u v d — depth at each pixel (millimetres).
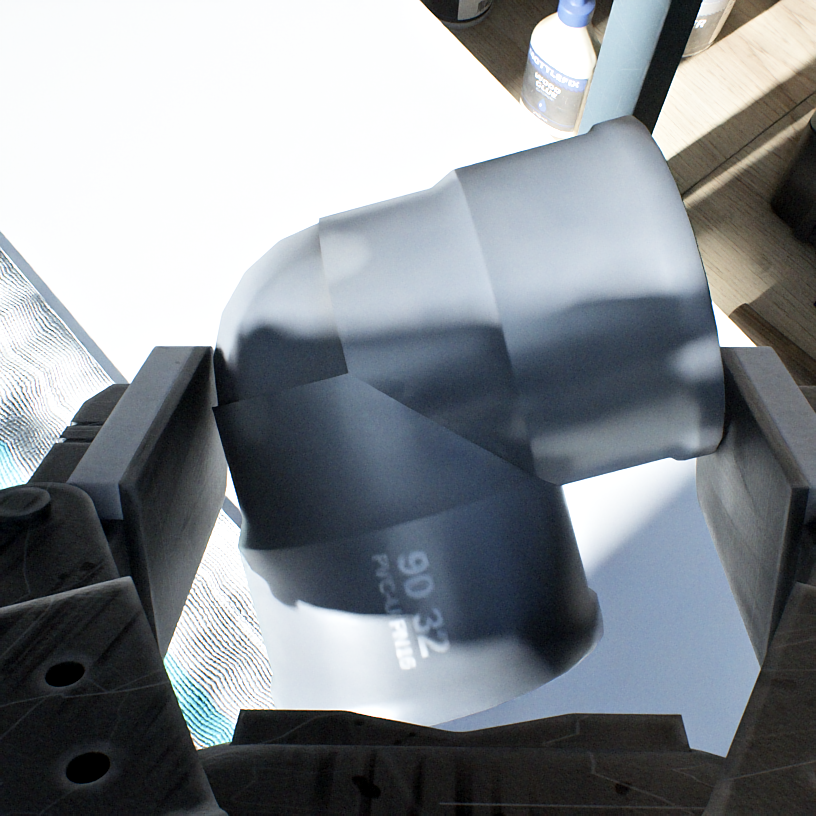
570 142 126
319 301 120
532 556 122
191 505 126
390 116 252
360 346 117
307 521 120
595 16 1069
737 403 122
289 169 245
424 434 118
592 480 220
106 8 260
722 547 128
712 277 964
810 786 61
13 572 89
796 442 109
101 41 257
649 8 666
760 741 64
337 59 257
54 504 98
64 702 67
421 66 257
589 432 120
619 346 115
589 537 216
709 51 1057
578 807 67
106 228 238
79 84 252
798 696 67
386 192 244
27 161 243
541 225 116
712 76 1046
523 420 118
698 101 1035
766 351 130
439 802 68
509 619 119
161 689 68
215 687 201
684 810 67
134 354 227
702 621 210
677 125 1023
